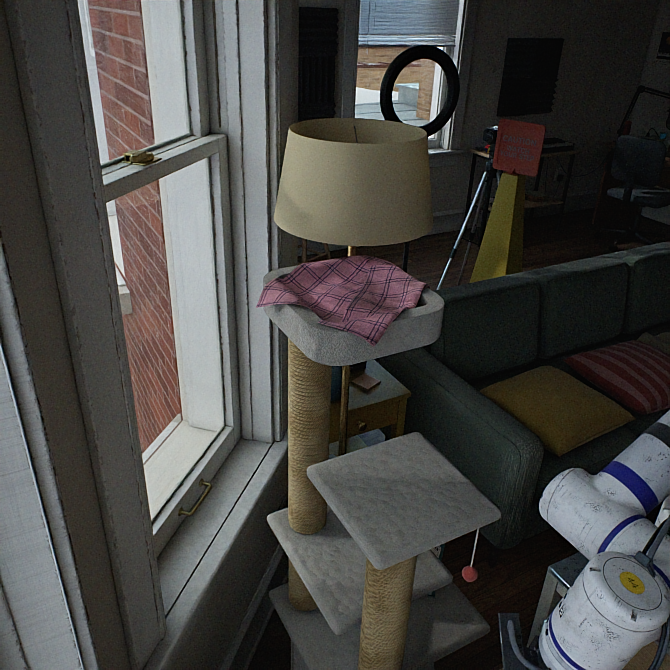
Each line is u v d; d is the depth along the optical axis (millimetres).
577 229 5767
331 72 4414
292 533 1470
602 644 746
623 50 5691
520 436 1990
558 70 5429
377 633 1180
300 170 1299
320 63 4338
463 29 4795
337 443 2604
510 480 2013
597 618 739
